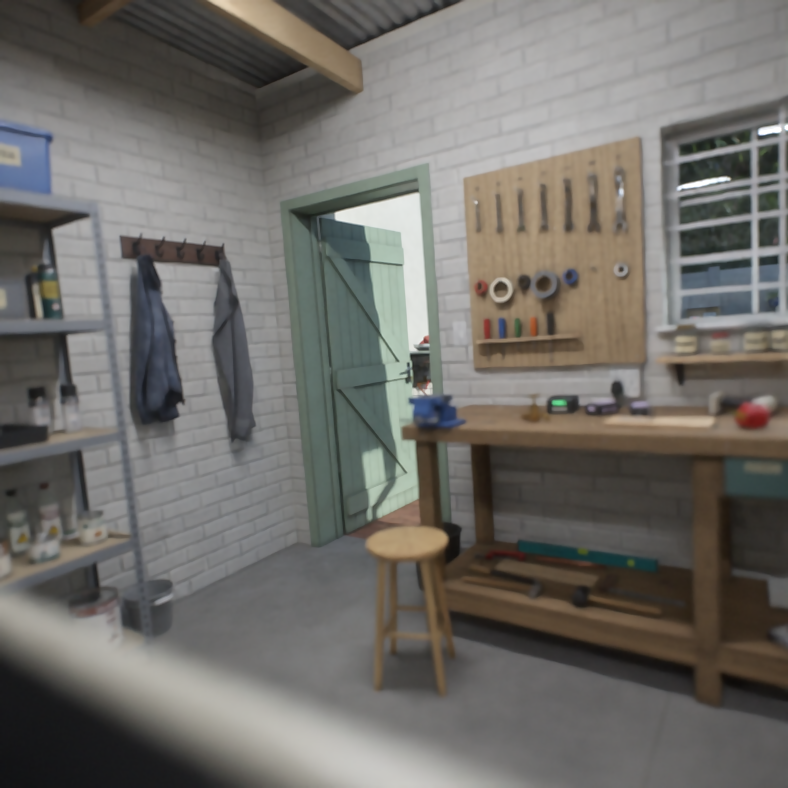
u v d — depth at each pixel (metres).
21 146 2.001
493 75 2.568
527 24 2.459
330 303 3.580
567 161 2.420
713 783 1.547
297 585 3.007
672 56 2.181
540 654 2.214
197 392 3.020
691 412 2.138
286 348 3.482
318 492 3.524
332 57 2.743
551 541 2.704
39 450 2.001
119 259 2.662
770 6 2.001
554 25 2.399
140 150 2.750
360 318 3.821
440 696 2.001
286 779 0.361
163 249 2.832
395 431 4.151
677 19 2.157
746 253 2.170
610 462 2.506
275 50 2.982
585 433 1.910
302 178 3.244
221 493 3.149
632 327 2.364
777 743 1.673
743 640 1.820
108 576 2.617
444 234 2.803
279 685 2.135
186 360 2.963
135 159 2.729
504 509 2.817
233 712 0.405
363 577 3.048
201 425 3.040
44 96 2.390
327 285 3.557
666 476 2.387
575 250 2.449
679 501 2.372
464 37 2.619
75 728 0.503
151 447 2.797
